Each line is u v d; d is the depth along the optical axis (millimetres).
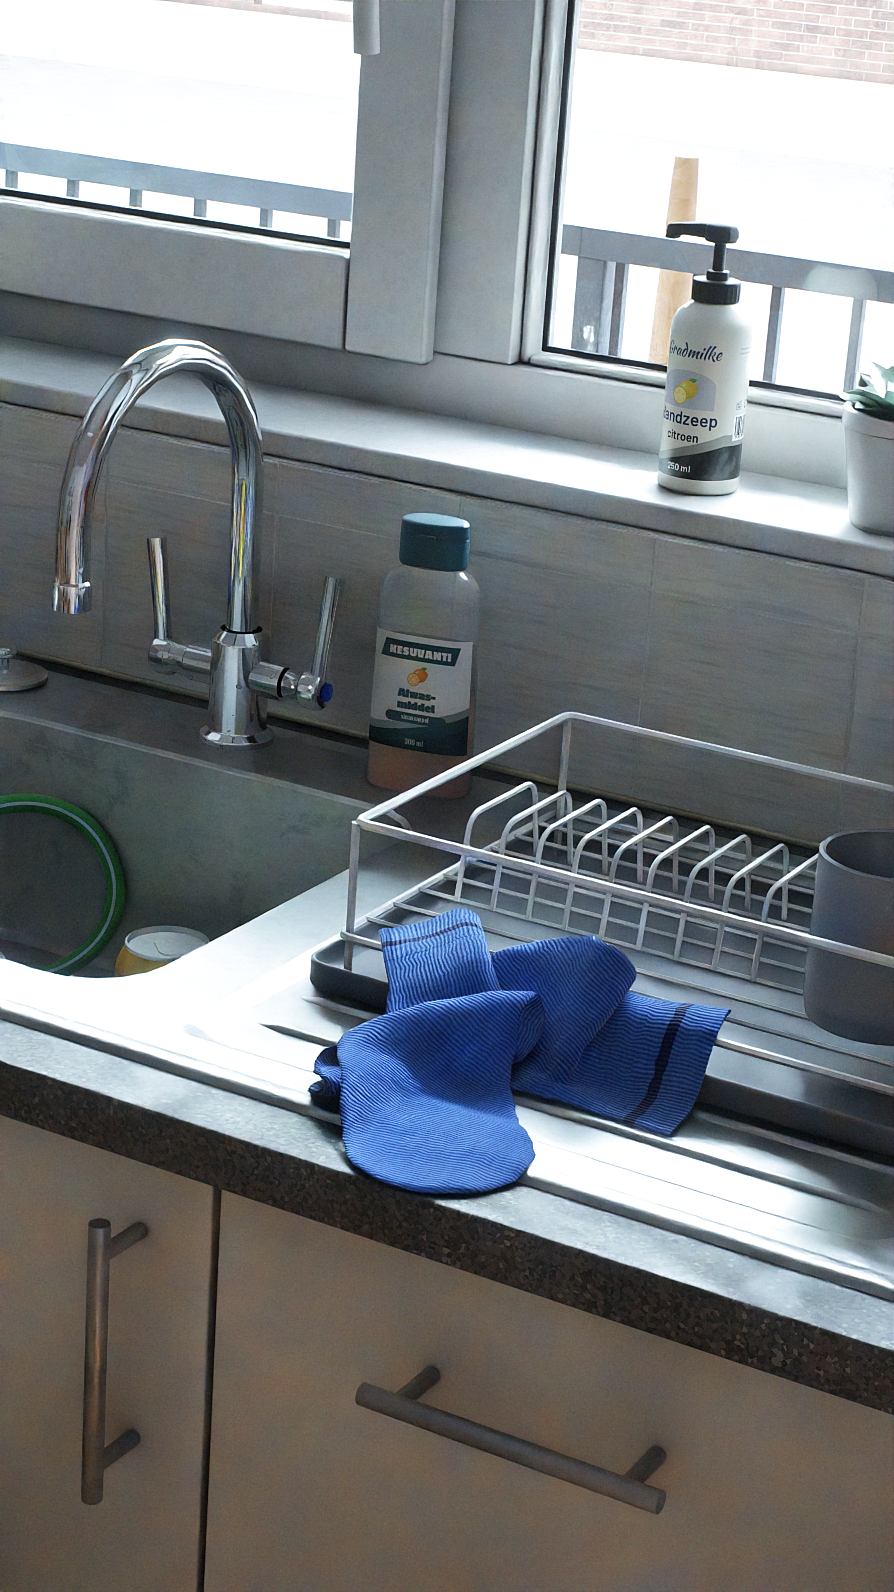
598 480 1982
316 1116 1491
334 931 1726
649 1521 1426
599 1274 1372
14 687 2123
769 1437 1378
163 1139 1486
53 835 2082
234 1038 1587
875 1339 1312
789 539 1887
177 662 2051
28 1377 1615
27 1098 1526
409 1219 1420
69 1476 1620
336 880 1806
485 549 1996
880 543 1865
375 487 2027
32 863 2097
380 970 1675
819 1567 1383
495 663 2016
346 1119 1472
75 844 2074
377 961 1688
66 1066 1529
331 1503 1527
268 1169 1456
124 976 1815
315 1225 1483
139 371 1838
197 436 2100
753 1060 1590
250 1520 1559
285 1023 1610
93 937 2040
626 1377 1410
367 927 1706
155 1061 1537
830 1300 1344
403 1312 1469
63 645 2204
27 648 2222
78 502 1812
